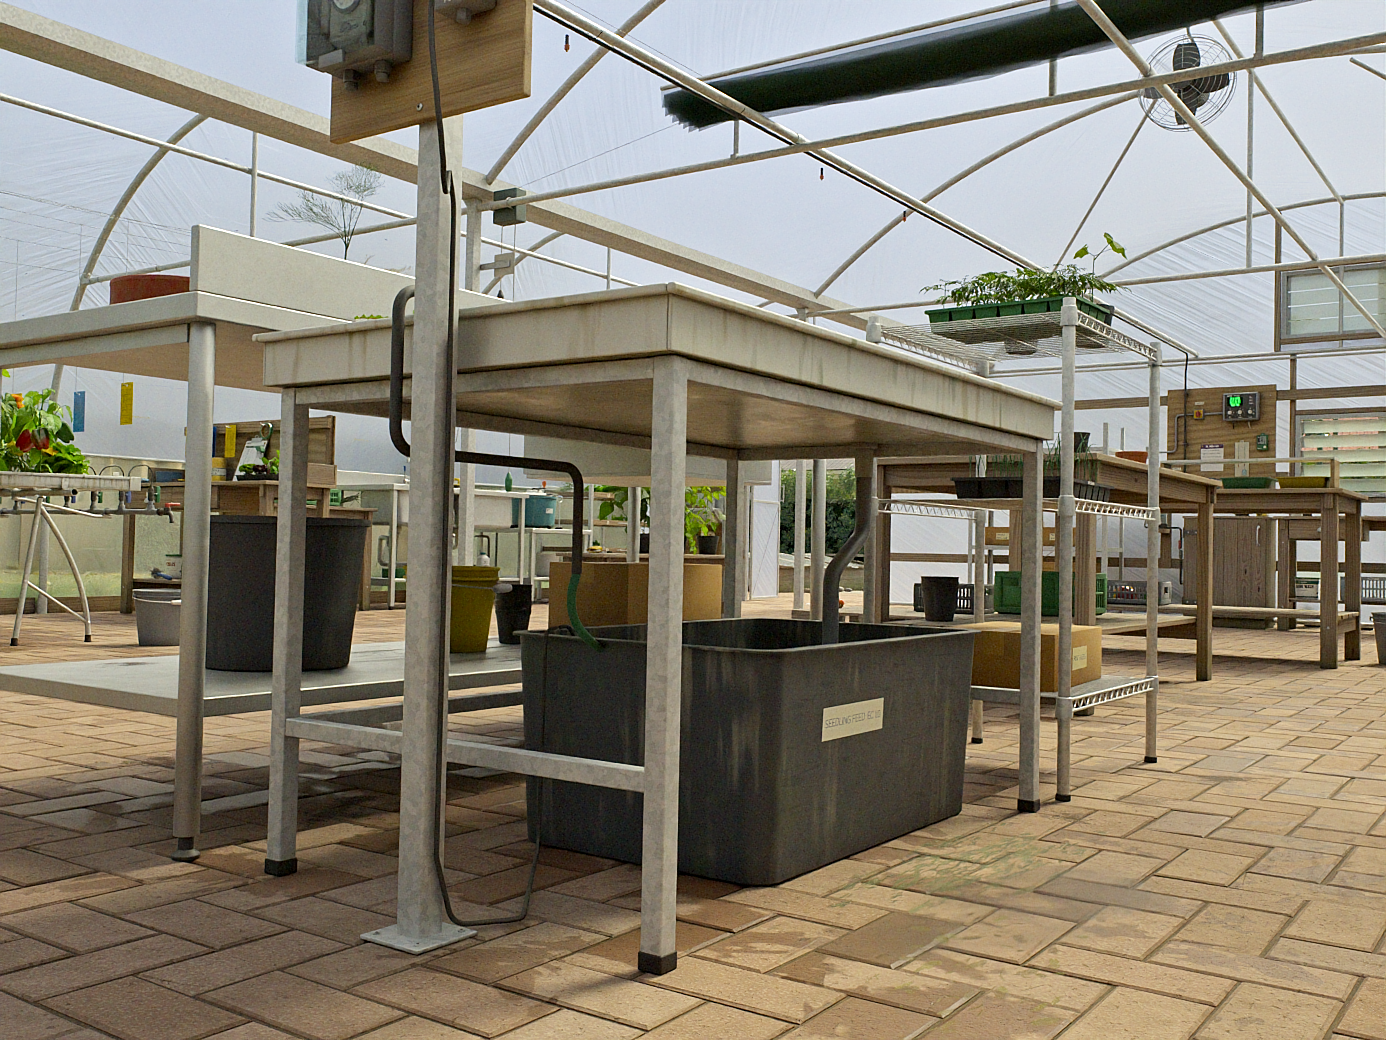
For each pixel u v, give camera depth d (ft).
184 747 6.284
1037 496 7.955
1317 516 28.942
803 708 6.169
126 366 8.091
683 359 4.849
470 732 10.763
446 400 5.143
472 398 6.426
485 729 10.960
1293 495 19.463
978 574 10.786
